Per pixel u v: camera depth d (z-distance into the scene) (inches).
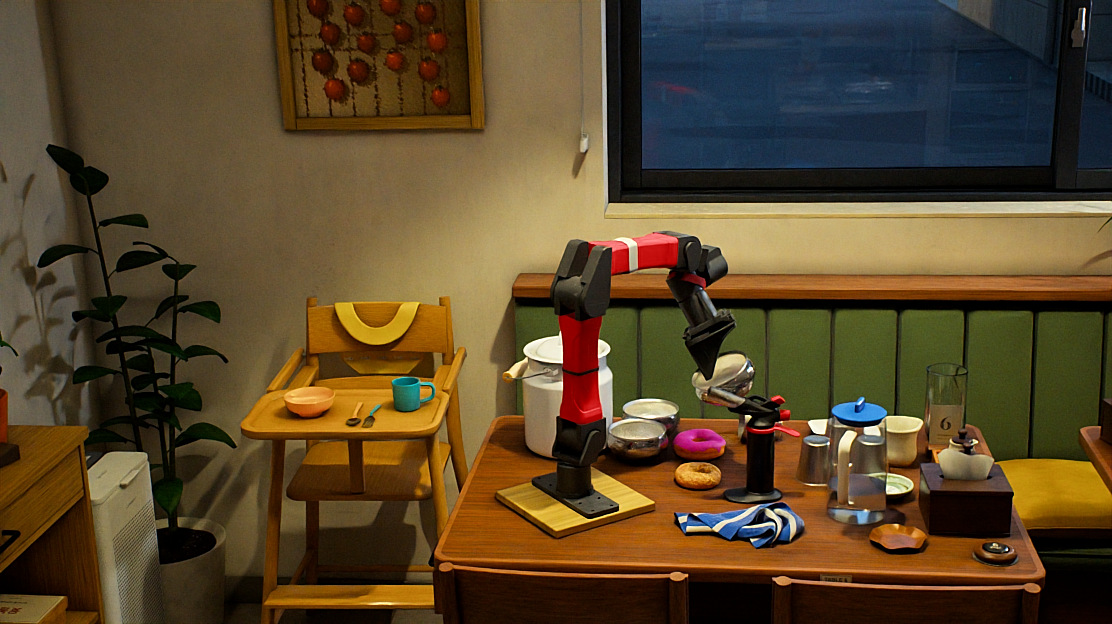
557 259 138.51
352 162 138.00
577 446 102.14
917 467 109.62
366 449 137.94
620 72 139.43
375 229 139.66
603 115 134.84
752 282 133.75
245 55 136.19
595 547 97.59
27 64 132.62
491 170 136.73
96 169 133.14
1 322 128.07
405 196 138.39
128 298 144.55
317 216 139.94
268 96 137.07
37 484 109.65
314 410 122.00
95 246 143.35
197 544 143.49
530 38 132.79
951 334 131.55
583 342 100.31
